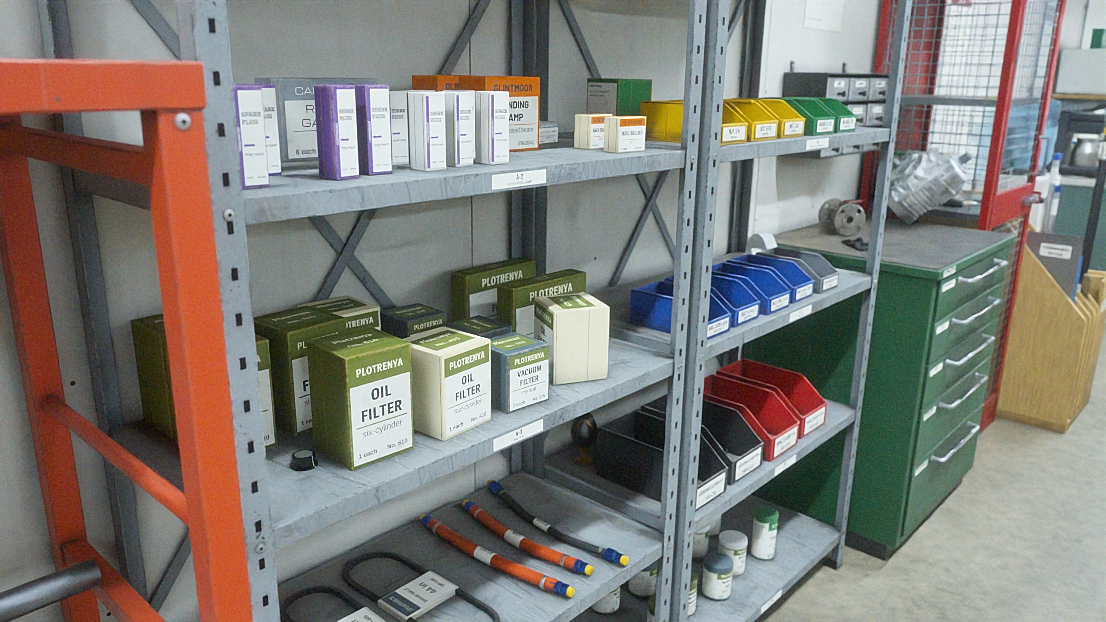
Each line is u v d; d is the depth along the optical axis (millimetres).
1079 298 3527
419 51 1573
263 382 1179
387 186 1024
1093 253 4590
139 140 1231
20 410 1183
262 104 943
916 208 2887
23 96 620
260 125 946
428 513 1833
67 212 1165
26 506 1214
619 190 2115
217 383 785
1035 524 2798
